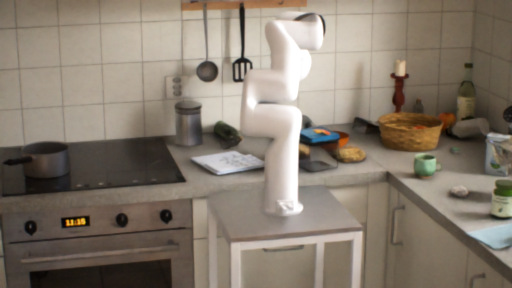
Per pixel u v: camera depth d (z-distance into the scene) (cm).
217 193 273.9
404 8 346.7
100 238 278.8
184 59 330.2
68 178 285.6
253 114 249.9
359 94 352.1
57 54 317.6
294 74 254.1
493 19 339.1
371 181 295.2
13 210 267.0
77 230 276.1
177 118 322.3
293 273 299.8
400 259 294.9
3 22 309.4
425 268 275.5
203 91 335.5
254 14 332.1
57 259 270.6
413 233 282.9
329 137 292.3
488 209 259.8
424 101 360.3
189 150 317.9
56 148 297.7
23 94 318.4
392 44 349.7
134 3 319.6
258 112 249.9
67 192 274.0
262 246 242.5
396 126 334.6
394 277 301.6
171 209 282.1
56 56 317.7
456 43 356.7
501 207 250.2
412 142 315.0
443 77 359.5
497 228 244.2
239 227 246.7
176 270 288.5
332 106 350.6
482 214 255.9
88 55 320.6
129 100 329.2
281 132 249.5
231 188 283.2
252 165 296.0
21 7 309.6
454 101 363.9
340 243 301.1
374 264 306.9
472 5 353.9
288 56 254.6
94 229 277.4
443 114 341.6
